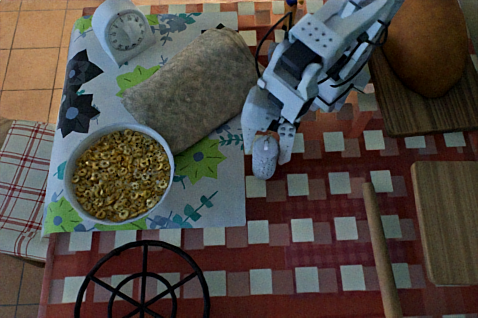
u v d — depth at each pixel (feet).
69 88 2.168
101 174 1.770
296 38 1.399
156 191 1.749
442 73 1.943
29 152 3.113
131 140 1.862
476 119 2.014
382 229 1.801
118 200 1.743
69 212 1.886
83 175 1.772
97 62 2.222
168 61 2.028
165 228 1.867
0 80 5.136
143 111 1.871
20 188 3.000
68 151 2.009
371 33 1.561
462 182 1.899
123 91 2.156
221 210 1.898
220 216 1.887
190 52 2.014
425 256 1.789
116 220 1.705
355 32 1.369
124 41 2.117
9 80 5.135
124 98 1.874
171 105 1.914
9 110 4.966
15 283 4.170
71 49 2.301
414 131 1.991
